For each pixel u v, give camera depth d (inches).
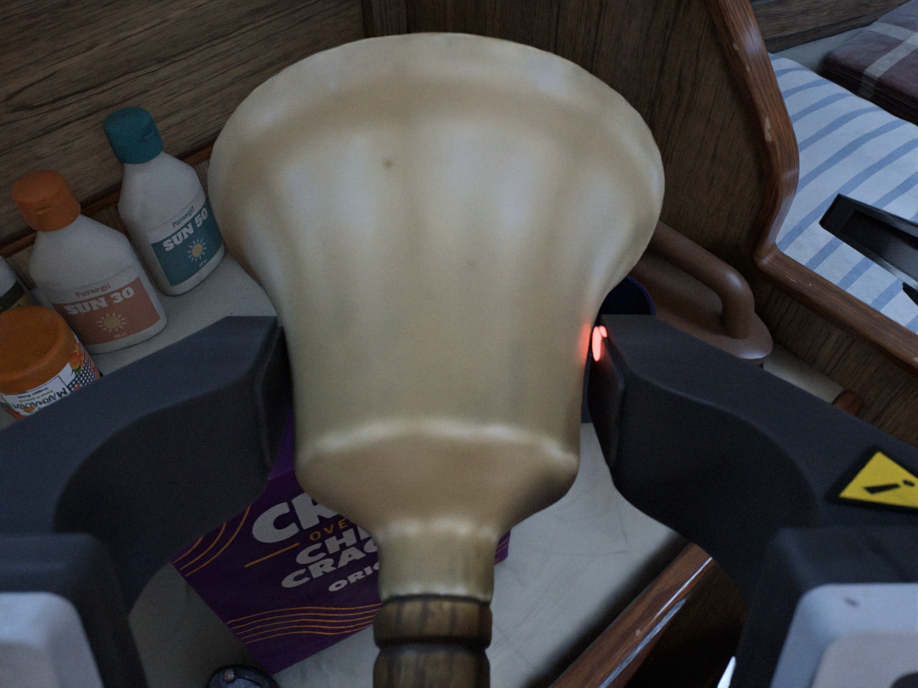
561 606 17.91
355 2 27.07
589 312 4.67
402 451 3.79
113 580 2.28
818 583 2.06
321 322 4.21
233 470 4.08
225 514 4.15
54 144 22.73
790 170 19.47
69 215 19.04
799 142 27.45
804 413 3.60
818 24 43.15
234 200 4.77
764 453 3.46
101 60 22.17
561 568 18.49
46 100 21.79
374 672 3.90
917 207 25.65
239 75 25.64
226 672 16.44
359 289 4.10
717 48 18.81
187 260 23.54
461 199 4.10
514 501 4.13
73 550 2.15
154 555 3.83
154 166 21.05
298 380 4.33
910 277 14.06
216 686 16.34
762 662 2.32
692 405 3.76
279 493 11.13
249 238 4.89
